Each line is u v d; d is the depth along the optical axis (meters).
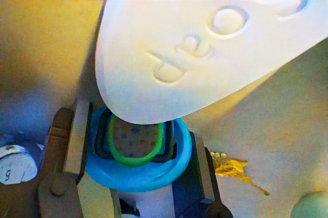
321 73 0.129
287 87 0.137
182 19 0.076
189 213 0.128
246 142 0.184
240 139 0.181
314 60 0.122
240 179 0.236
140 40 0.081
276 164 0.210
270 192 0.261
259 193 0.264
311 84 0.135
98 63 0.088
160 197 0.282
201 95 0.099
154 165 0.127
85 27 0.111
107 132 0.133
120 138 0.123
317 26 0.073
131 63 0.087
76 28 0.112
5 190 0.084
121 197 0.286
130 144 0.122
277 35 0.078
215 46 0.083
